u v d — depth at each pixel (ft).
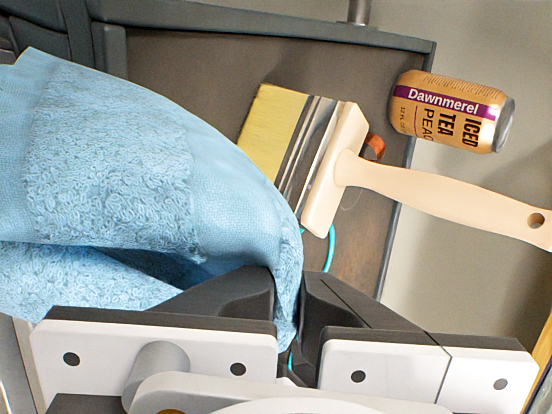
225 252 0.490
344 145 1.074
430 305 2.433
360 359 0.304
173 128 0.515
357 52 1.395
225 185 0.467
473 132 1.585
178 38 0.870
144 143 0.467
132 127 0.484
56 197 0.423
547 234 0.931
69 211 0.429
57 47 0.790
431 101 1.597
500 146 1.692
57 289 0.501
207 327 0.300
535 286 2.143
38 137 0.436
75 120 0.467
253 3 2.102
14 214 0.419
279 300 0.489
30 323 1.131
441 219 2.203
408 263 2.383
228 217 0.460
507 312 2.261
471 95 1.548
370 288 2.313
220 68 0.996
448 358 0.309
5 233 0.429
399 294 2.487
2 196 0.412
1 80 0.584
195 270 0.623
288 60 1.163
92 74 0.605
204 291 0.431
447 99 1.575
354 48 1.373
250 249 0.486
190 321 0.304
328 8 1.966
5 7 0.808
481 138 1.590
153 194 0.444
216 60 0.976
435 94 1.587
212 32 0.935
